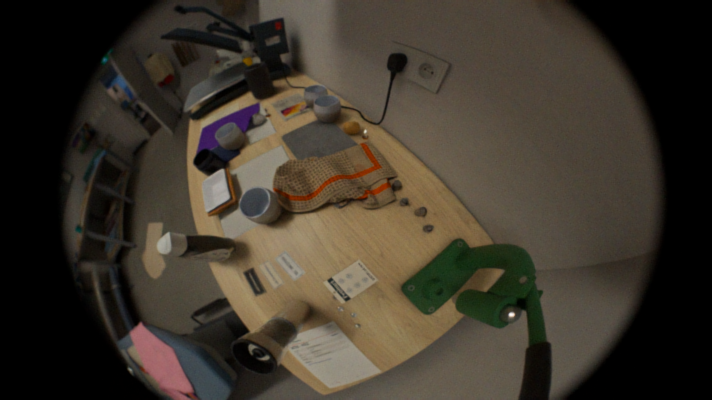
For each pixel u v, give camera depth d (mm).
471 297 163
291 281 303
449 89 243
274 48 414
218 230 326
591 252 104
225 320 680
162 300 621
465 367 148
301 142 442
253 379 290
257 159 416
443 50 183
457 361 178
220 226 331
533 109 138
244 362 83
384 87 372
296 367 205
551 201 183
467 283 319
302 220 359
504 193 281
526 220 253
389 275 324
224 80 458
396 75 312
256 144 438
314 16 283
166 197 1077
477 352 171
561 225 173
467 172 345
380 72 339
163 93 1092
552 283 176
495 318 107
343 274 317
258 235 335
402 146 465
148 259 748
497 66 138
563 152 128
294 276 307
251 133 456
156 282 684
